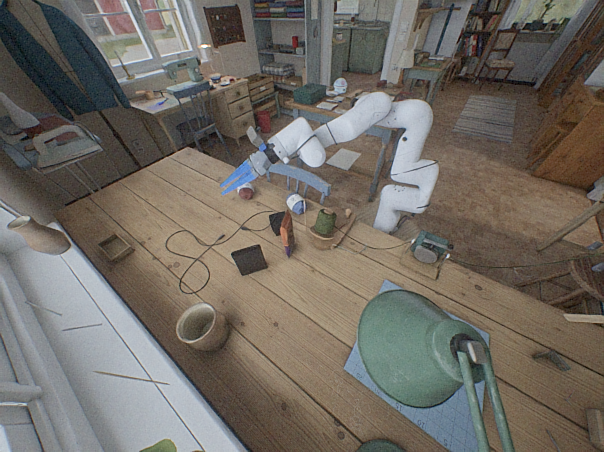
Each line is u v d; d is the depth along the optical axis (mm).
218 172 1178
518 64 4074
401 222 1093
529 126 3044
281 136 619
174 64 2066
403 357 229
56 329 505
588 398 493
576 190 2089
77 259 641
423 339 211
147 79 2236
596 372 527
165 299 690
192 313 554
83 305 543
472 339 189
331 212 726
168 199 1034
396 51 2504
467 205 1997
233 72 2987
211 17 2486
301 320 632
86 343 482
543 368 534
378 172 1807
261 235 860
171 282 731
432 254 683
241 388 527
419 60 2645
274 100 3309
